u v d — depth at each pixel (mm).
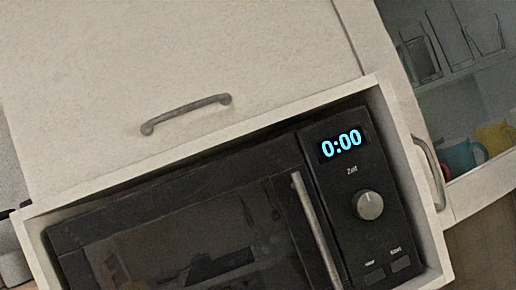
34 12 509
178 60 528
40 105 504
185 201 457
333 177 477
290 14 547
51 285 434
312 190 473
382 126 521
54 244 437
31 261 426
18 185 805
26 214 429
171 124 522
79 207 634
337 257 472
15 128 498
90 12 518
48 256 459
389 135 509
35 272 426
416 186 481
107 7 521
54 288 438
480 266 899
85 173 507
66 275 437
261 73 538
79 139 508
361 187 480
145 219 451
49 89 507
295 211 470
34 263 426
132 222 449
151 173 525
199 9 534
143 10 526
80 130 509
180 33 530
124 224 448
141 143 517
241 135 461
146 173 471
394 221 482
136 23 524
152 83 522
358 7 559
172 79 526
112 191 615
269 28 543
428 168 557
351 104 605
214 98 489
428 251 507
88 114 511
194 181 459
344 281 473
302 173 473
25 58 505
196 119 526
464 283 892
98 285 441
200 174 461
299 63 545
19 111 500
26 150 499
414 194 495
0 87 498
